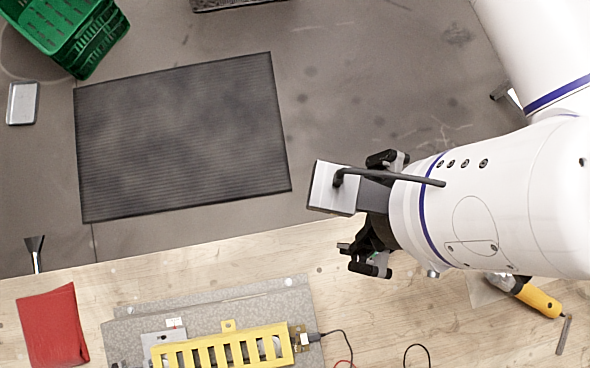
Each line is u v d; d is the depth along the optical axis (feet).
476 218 0.938
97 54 6.336
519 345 2.969
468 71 6.344
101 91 6.279
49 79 6.341
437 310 3.006
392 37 6.409
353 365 2.947
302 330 2.712
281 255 3.058
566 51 1.039
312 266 3.048
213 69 6.313
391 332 2.989
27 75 6.353
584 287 3.018
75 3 6.452
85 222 6.035
